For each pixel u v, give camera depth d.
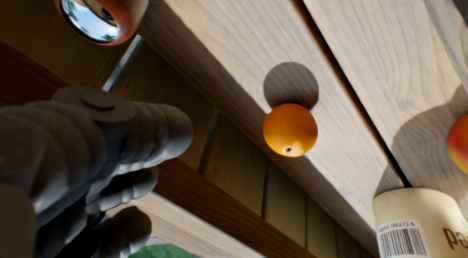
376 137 0.304
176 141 0.059
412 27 0.202
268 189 0.421
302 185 0.401
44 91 0.180
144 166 0.080
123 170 0.074
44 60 0.221
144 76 0.293
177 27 0.231
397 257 0.327
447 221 0.330
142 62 0.296
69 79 0.231
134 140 0.052
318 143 0.321
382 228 0.359
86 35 0.136
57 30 0.236
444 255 0.309
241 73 0.258
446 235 0.320
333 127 0.296
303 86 0.259
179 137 0.059
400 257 0.325
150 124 0.054
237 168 0.374
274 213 0.414
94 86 0.246
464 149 0.231
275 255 0.325
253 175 0.399
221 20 0.220
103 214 0.088
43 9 0.233
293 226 0.447
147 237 0.097
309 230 0.486
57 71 0.225
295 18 0.210
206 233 0.276
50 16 0.235
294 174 0.381
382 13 0.197
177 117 0.060
